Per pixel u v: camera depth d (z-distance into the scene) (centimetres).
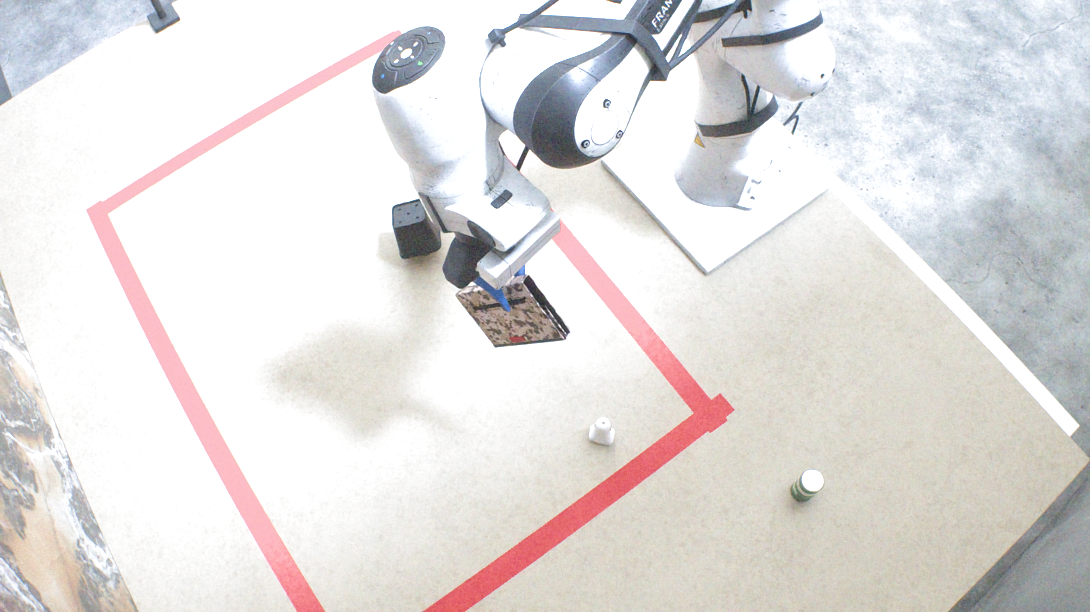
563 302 129.4
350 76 152.7
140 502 116.3
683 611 107.6
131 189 142.7
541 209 73.3
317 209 139.0
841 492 114.1
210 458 119.3
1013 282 225.0
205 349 127.6
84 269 135.3
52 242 138.3
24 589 81.0
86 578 99.0
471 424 120.7
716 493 114.8
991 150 246.8
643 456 117.7
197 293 132.3
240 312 130.4
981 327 125.3
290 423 121.5
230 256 135.3
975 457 115.3
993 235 232.4
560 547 112.2
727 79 115.0
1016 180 241.4
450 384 123.7
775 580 108.9
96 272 135.0
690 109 144.5
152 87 154.2
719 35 106.2
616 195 138.2
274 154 144.8
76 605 91.2
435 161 69.3
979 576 107.3
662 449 118.0
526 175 140.6
